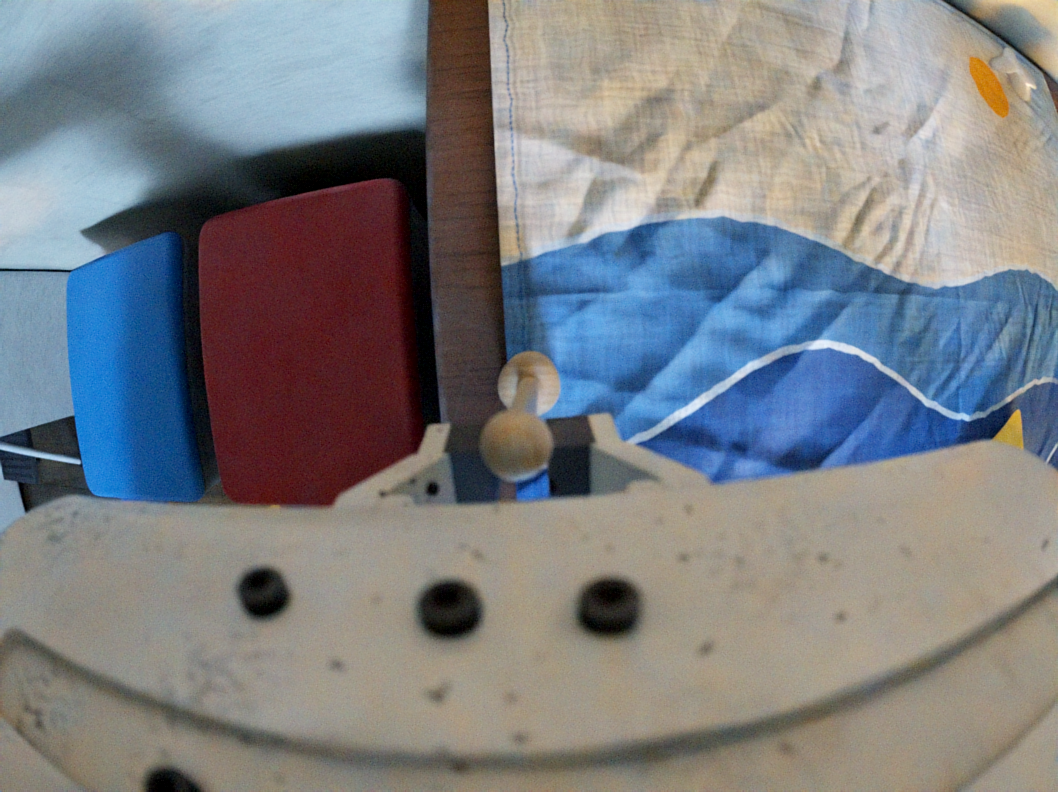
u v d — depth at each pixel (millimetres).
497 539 56
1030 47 140
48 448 1064
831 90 171
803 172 178
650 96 174
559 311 187
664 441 195
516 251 184
